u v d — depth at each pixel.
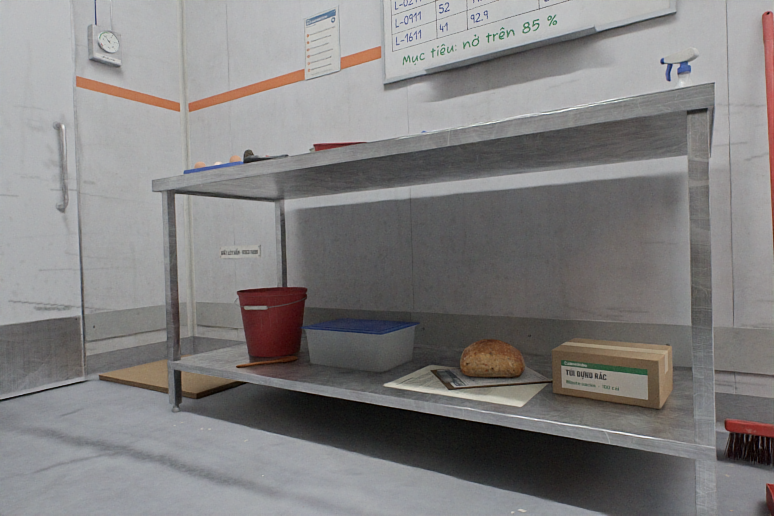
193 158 2.963
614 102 1.014
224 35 2.786
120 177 2.653
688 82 1.596
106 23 2.606
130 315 2.677
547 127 1.088
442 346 2.099
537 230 1.870
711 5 1.557
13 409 2.019
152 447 1.570
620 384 1.239
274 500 1.209
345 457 1.449
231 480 1.323
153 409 1.962
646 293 1.677
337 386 1.481
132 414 1.907
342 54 2.343
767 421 1.506
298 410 1.894
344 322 1.854
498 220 1.951
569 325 1.809
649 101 0.980
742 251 1.531
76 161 2.408
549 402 1.269
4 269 2.153
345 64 2.333
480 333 1.997
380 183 1.967
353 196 2.330
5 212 2.160
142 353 2.734
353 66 2.310
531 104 1.869
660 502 1.145
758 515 1.078
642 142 1.318
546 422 1.136
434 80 2.086
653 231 1.661
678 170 1.617
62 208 2.349
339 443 1.556
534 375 1.522
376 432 1.640
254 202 2.691
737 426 1.324
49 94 2.315
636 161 1.683
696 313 0.974
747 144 1.517
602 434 1.072
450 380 1.473
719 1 1.546
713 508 0.967
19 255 2.201
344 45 2.335
